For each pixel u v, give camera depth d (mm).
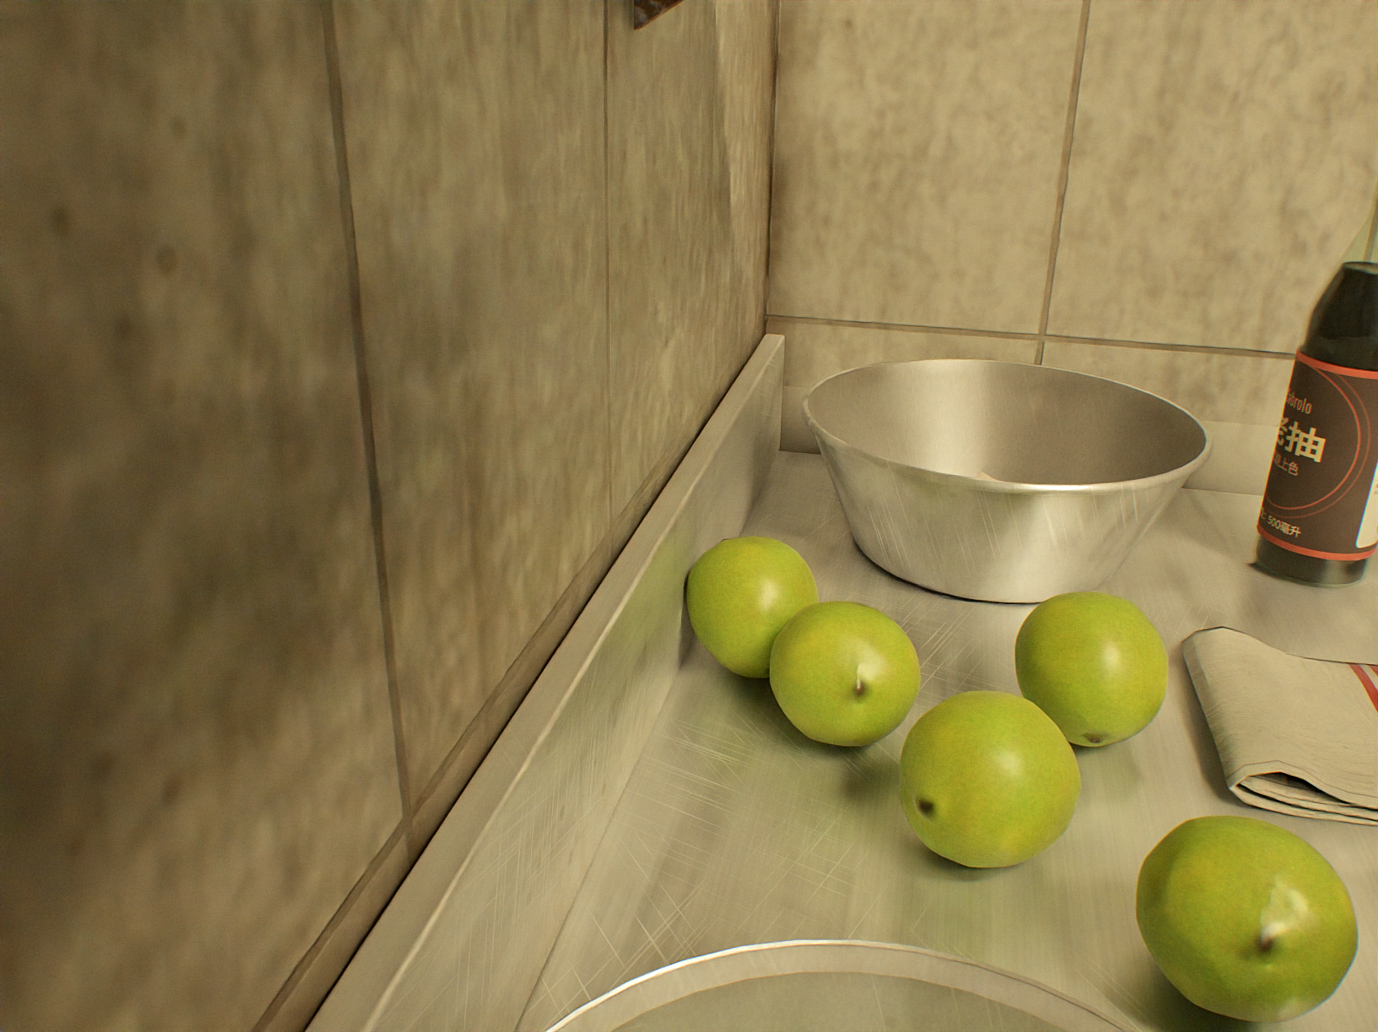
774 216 825
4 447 165
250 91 213
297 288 236
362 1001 272
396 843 312
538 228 371
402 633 303
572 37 384
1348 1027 381
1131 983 399
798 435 886
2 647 168
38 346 169
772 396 819
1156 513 639
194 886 222
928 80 768
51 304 171
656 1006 295
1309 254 758
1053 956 410
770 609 545
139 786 203
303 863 263
